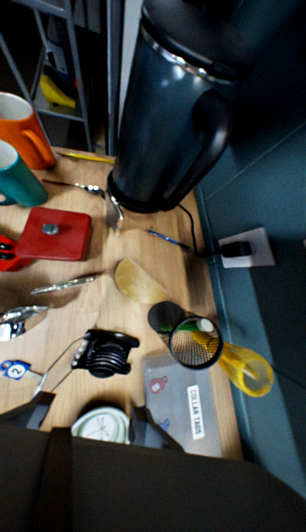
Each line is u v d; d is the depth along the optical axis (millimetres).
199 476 54
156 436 78
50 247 178
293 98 168
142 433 82
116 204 178
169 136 148
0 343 191
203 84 109
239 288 236
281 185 179
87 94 946
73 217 196
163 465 55
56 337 207
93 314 227
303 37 160
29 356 194
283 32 178
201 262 302
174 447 71
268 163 194
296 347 163
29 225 179
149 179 209
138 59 112
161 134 147
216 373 246
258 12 209
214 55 97
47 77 824
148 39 99
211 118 111
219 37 98
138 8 170
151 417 90
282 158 178
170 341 152
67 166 290
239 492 51
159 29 93
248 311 220
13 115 217
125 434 182
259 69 207
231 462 63
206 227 318
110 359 200
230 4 259
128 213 293
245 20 230
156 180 210
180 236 308
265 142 198
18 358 191
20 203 232
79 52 1064
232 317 249
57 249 179
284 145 176
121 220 185
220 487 52
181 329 181
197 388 199
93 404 196
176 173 203
